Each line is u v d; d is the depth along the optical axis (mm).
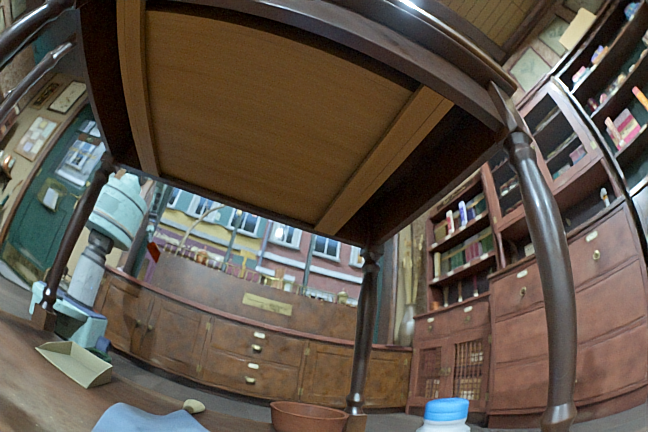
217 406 995
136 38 236
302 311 1671
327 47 275
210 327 1404
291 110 344
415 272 2604
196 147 430
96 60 279
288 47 266
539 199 209
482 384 1025
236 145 415
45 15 112
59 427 62
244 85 317
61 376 146
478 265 1663
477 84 317
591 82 841
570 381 107
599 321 500
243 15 261
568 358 120
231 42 264
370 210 647
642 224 407
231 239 2362
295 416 266
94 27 229
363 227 626
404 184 537
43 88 1925
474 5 1617
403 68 253
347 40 238
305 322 1640
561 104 1024
